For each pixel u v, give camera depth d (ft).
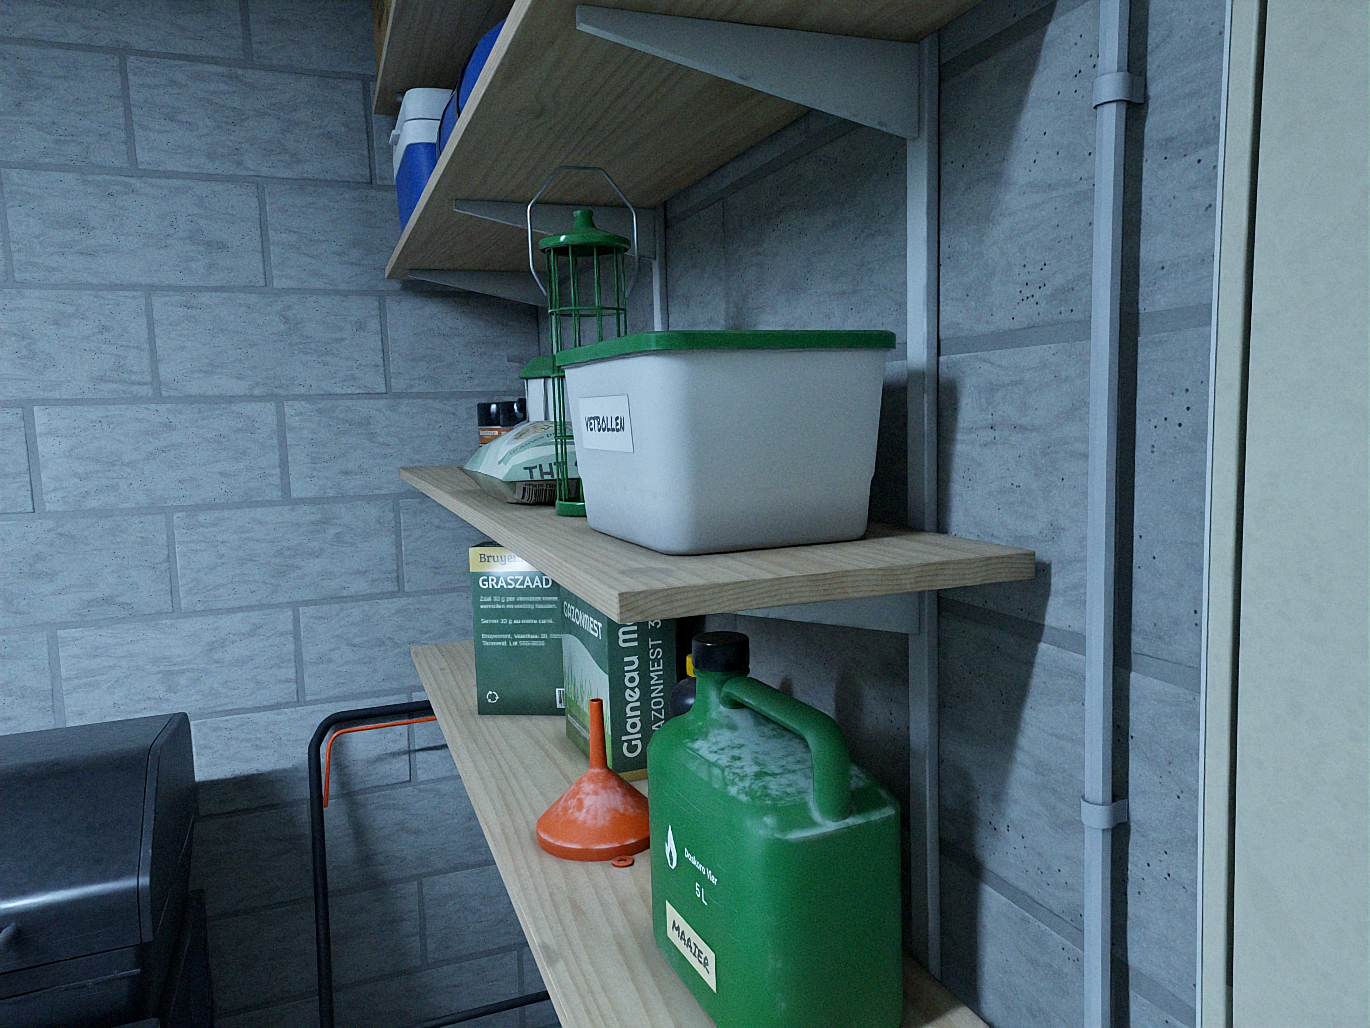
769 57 2.278
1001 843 2.395
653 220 4.275
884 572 2.004
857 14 2.221
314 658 6.436
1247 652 1.727
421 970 6.893
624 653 3.962
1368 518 1.518
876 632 2.863
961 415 2.423
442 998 6.961
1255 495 1.691
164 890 4.440
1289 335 1.615
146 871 4.167
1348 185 1.515
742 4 2.144
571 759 4.311
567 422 3.850
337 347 6.304
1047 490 2.159
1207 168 1.737
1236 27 1.665
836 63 2.338
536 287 6.109
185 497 6.085
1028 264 2.167
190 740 5.510
